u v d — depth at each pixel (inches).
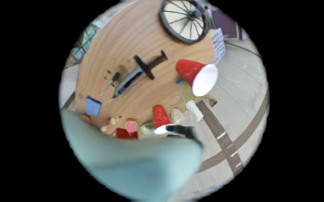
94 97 5.93
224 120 10.59
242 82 10.09
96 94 5.86
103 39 2.70
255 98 6.08
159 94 9.78
